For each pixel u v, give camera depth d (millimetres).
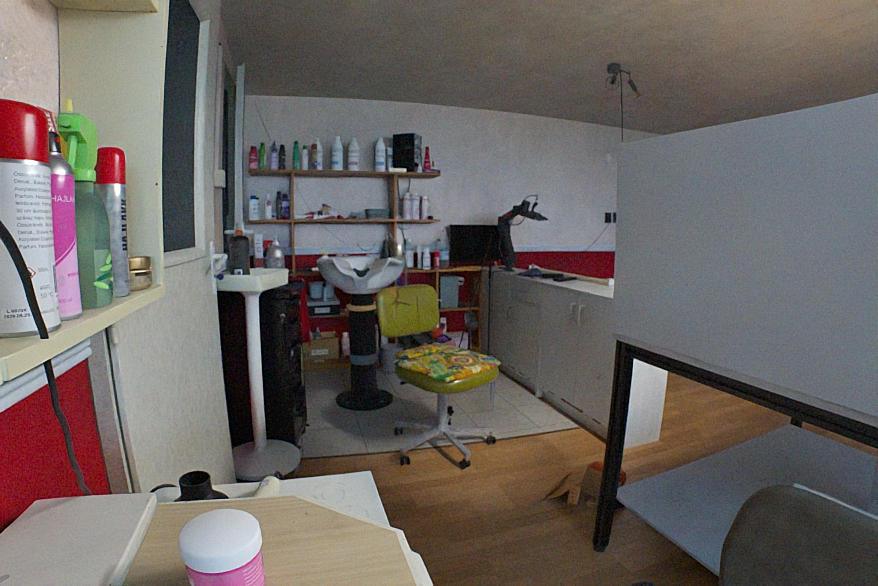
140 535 449
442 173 3908
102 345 707
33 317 307
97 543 413
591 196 4397
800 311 792
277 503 551
